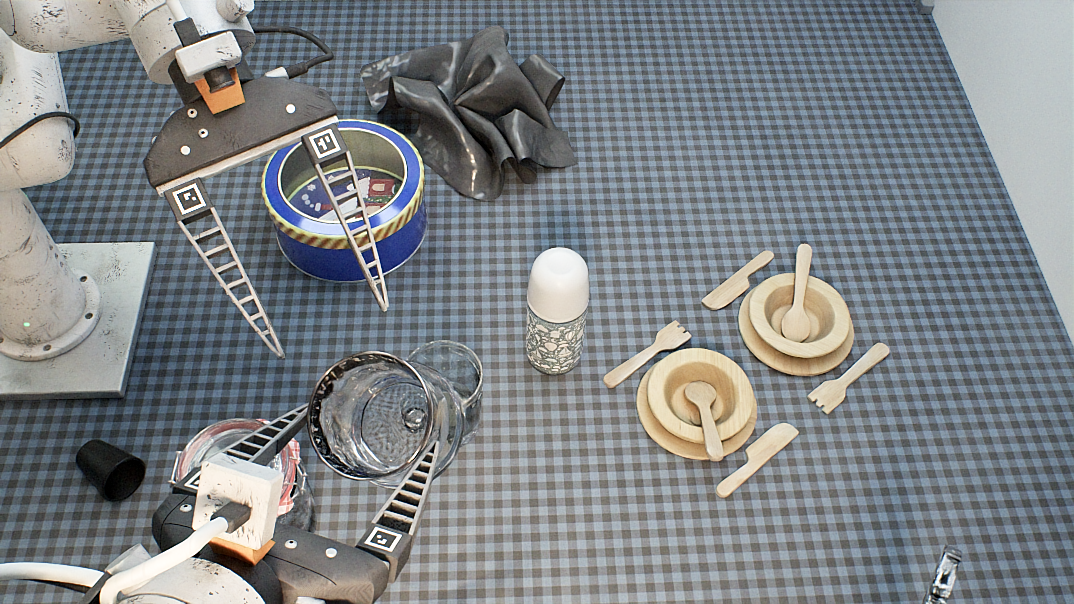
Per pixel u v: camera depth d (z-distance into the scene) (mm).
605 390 1078
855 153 1300
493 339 1112
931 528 995
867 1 1488
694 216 1228
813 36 1437
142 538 964
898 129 1329
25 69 850
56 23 658
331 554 507
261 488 452
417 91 1212
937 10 1454
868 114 1344
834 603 947
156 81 655
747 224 1223
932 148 1310
